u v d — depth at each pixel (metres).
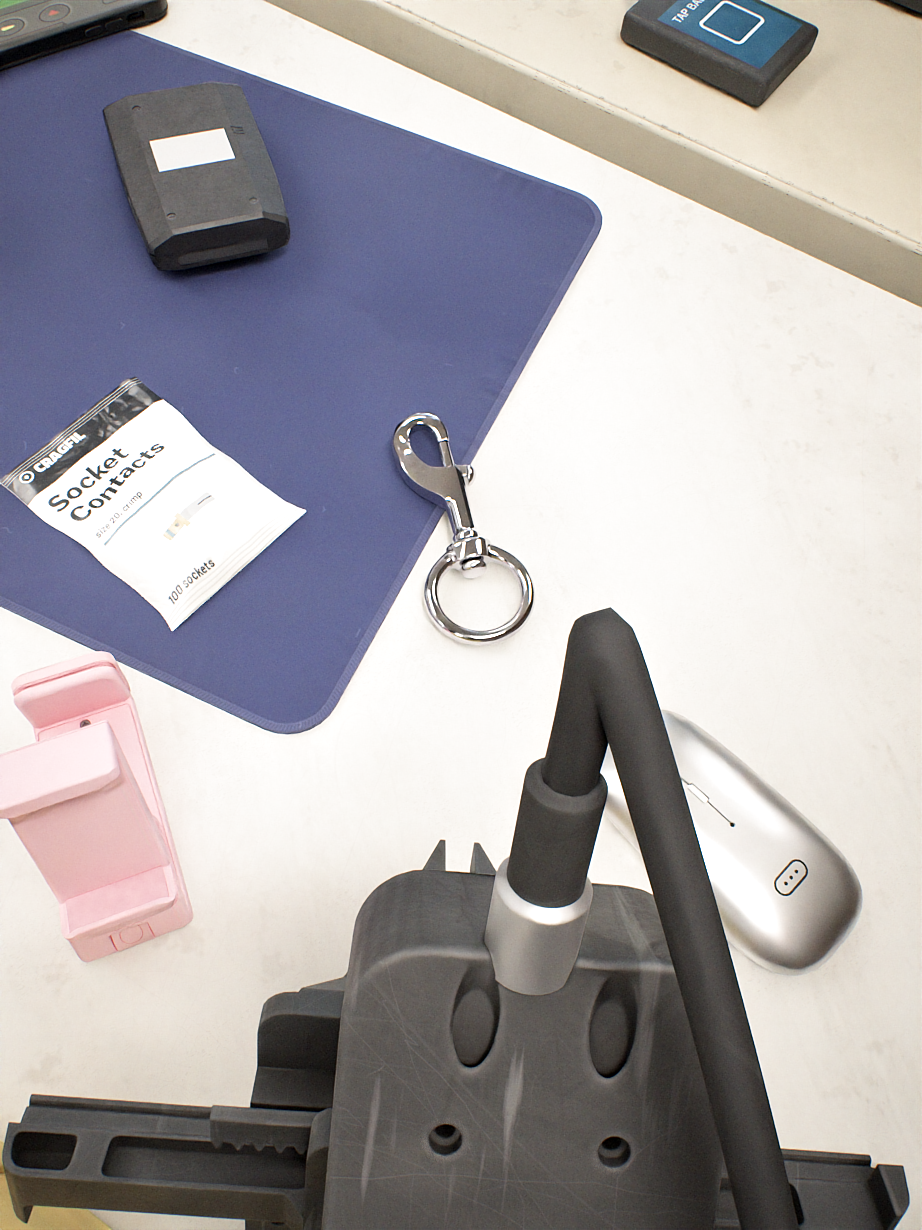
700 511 0.461
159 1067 0.343
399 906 0.126
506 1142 0.117
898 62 0.623
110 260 0.505
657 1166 0.118
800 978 0.369
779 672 0.426
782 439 0.483
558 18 0.623
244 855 0.378
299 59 0.590
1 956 0.356
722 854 0.367
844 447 0.483
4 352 0.475
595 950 0.117
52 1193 0.187
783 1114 0.348
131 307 0.492
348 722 0.404
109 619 0.415
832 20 0.639
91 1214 0.318
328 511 0.446
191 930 0.364
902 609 0.444
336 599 0.426
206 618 0.418
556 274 0.519
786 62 0.586
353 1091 0.116
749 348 0.508
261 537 0.431
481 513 0.454
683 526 0.457
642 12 0.598
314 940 0.365
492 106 0.634
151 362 0.478
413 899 0.127
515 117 0.631
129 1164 0.191
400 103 0.578
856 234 0.565
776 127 0.588
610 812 0.382
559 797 0.100
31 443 0.453
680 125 0.584
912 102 0.606
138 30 0.593
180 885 0.353
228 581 0.427
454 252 0.522
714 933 0.093
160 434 0.453
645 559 0.448
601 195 0.553
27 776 0.292
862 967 0.372
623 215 0.547
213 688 0.404
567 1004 0.115
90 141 0.544
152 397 0.464
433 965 0.114
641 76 0.602
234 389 0.473
